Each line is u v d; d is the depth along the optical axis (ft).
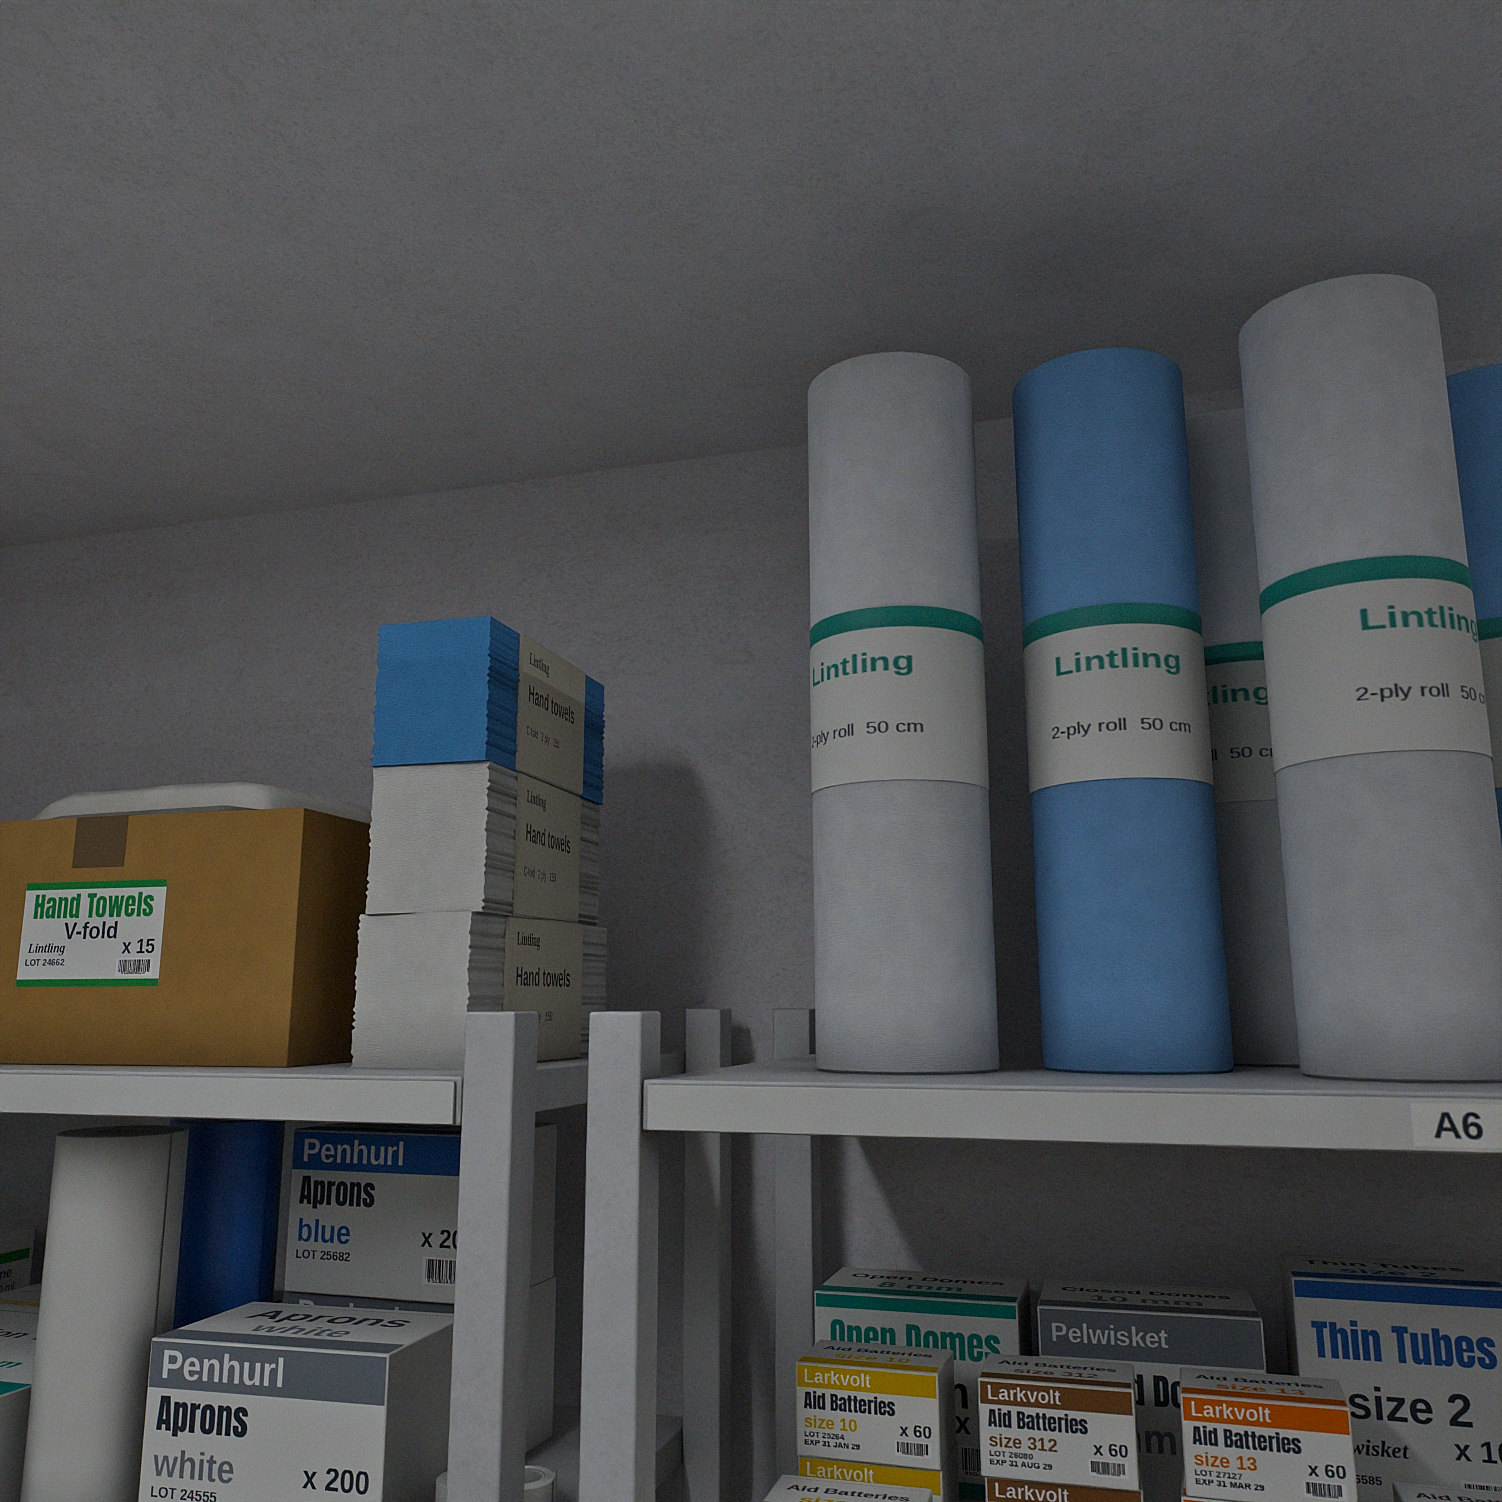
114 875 3.315
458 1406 2.550
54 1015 3.280
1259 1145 2.224
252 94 2.754
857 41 2.607
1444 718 2.526
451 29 2.572
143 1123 4.736
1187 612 2.936
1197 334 3.754
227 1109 2.824
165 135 2.884
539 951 3.351
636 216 3.185
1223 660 3.224
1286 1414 2.659
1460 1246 3.471
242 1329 3.143
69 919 3.322
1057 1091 2.345
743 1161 4.072
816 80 2.717
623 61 2.660
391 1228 3.499
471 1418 2.538
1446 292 3.535
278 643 4.972
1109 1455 2.741
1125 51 2.636
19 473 4.717
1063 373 3.049
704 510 4.551
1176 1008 2.719
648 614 4.537
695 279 3.463
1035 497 3.067
